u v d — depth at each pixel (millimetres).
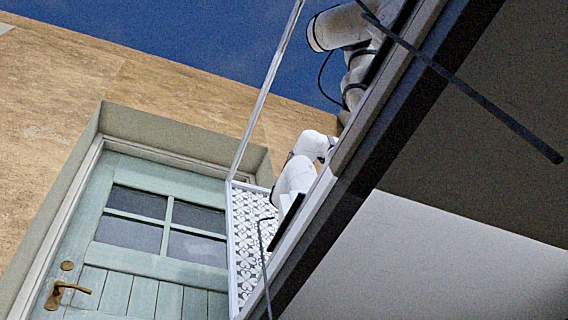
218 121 2013
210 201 1884
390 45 528
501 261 757
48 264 1244
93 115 1670
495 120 531
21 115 1472
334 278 791
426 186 619
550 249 732
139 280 1397
